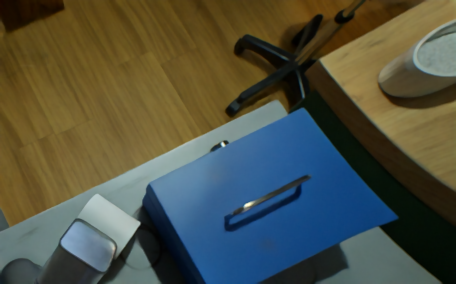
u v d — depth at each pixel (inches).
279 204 16.08
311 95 26.03
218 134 20.85
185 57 65.70
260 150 16.76
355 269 18.85
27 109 62.86
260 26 67.27
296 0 68.36
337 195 16.19
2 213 57.45
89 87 64.07
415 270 18.89
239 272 15.28
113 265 18.82
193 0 68.87
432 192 22.74
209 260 15.40
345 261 18.95
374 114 23.28
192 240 15.63
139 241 19.16
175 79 64.51
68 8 68.43
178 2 68.78
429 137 22.81
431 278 18.81
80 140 61.35
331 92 24.58
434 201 22.93
